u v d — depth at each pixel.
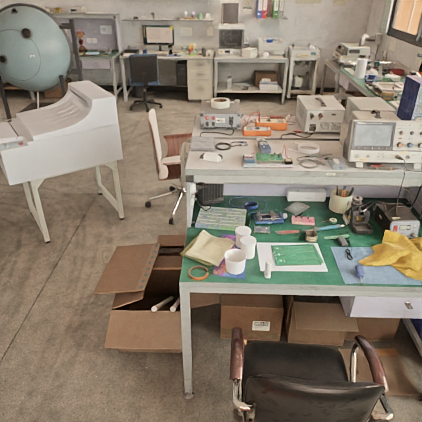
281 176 1.871
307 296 2.435
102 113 3.066
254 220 2.094
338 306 2.188
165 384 2.140
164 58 6.433
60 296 2.721
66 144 3.011
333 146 2.114
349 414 1.314
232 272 1.710
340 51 6.108
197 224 2.024
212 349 2.340
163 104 6.739
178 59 6.434
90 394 2.088
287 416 1.346
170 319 2.123
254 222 2.077
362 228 2.015
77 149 3.076
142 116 6.168
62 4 6.763
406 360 2.278
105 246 3.222
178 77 6.701
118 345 2.034
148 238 3.321
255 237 1.958
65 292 2.755
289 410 1.317
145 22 6.865
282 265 1.764
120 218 3.558
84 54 6.619
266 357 1.773
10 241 3.278
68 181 4.229
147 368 2.226
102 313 2.586
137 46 6.984
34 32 4.537
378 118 1.972
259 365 1.738
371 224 2.064
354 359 1.717
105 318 2.549
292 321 2.293
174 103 6.793
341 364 1.756
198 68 6.525
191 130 5.621
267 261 1.668
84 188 4.092
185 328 1.814
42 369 2.219
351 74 5.335
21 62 4.580
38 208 3.096
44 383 2.143
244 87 6.798
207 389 2.115
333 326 2.096
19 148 2.833
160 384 2.140
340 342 2.354
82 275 2.911
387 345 2.370
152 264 2.346
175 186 3.865
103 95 3.088
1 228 3.445
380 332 2.359
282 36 6.910
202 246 1.849
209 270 1.739
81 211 3.696
